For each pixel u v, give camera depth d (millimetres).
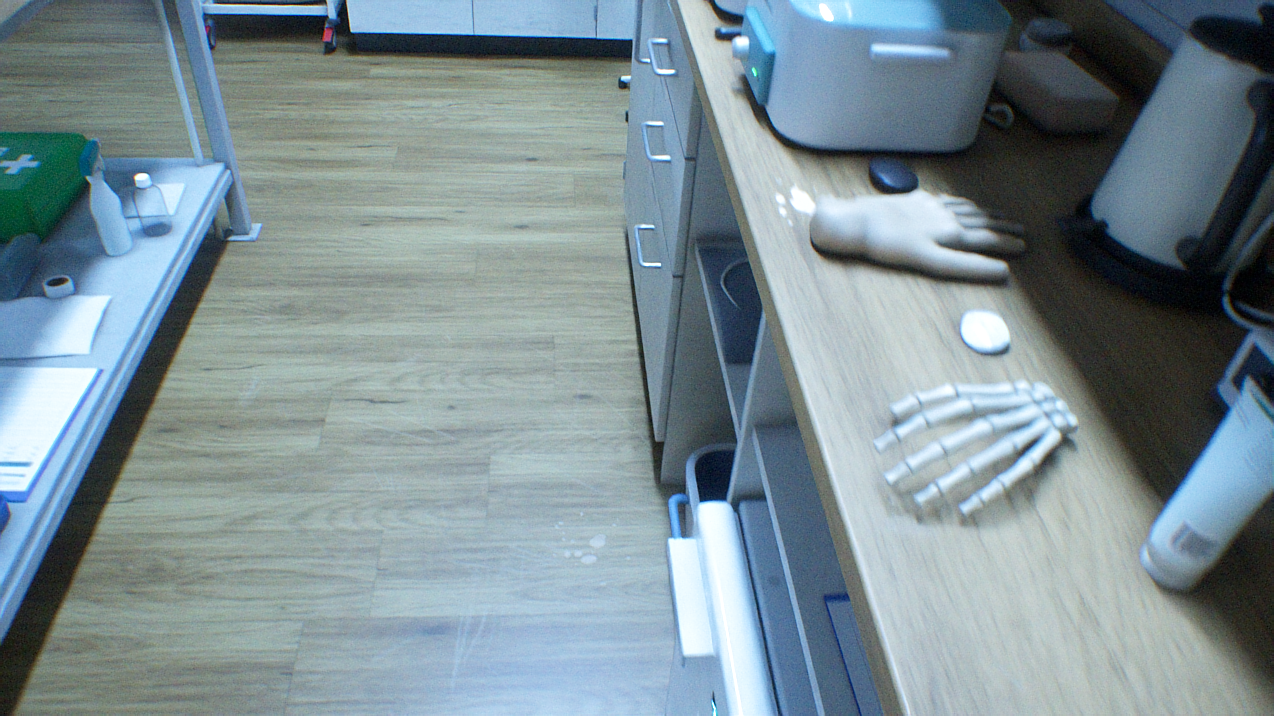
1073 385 722
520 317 2197
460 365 2051
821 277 815
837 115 959
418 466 1813
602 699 1458
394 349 2079
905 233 820
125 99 2953
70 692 1402
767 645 967
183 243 1983
